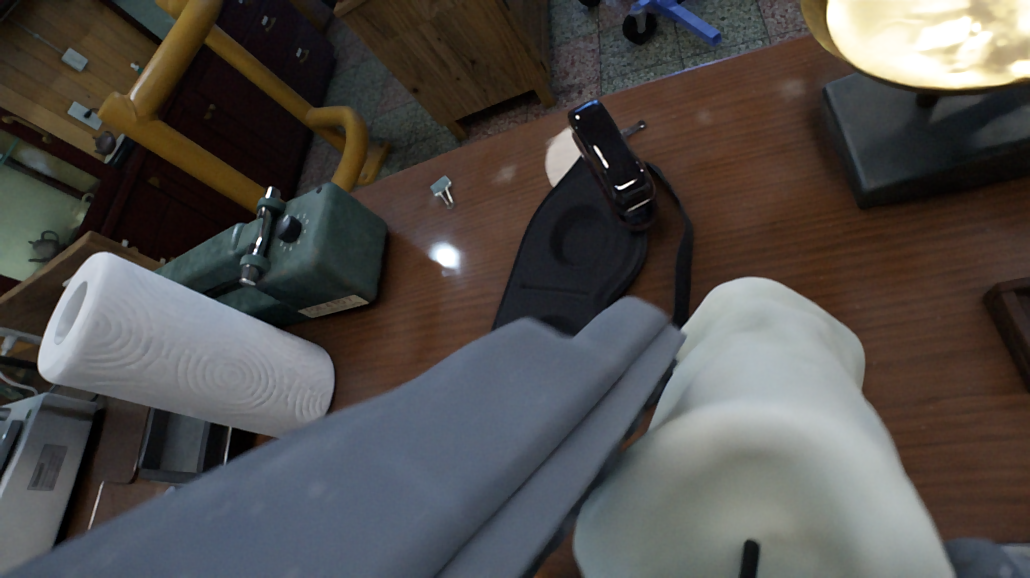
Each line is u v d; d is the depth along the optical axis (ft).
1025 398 0.669
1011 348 0.689
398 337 1.394
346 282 1.346
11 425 2.017
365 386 1.387
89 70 5.844
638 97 1.303
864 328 0.830
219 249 1.396
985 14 0.614
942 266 0.794
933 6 0.655
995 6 0.611
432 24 4.649
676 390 0.279
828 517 0.165
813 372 0.208
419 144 6.739
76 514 2.107
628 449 0.188
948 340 0.750
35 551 1.961
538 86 5.437
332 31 10.415
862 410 0.185
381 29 4.679
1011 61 0.574
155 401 1.028
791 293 0.447
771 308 0.377
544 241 1.195
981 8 0.619
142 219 5.331
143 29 6.521
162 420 1.656
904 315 0.801
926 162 0.786
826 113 0.983
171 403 1.054
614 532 0.190
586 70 5.708
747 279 0.472
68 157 4.674
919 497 0.692
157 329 0.967
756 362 0.216
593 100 1.027
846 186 0.938
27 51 5.259
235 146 6.800
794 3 4.619
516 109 6.030
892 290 0.826
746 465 0.177
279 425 1.310
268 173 7.324
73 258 1.997
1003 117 0.727
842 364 0.354
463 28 4.704
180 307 1.037
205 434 1.386
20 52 5.199
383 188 1.706
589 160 1.022
